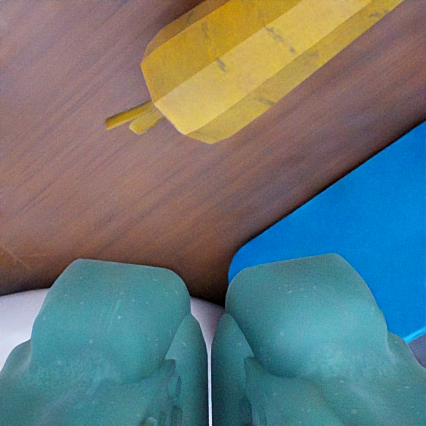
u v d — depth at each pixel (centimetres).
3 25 24.7
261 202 32.6
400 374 9.9
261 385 9.6
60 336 9.8
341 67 27.3
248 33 22.4
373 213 29.7
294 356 9.6
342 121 29.3
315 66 23.4
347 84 27.9
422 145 29.0
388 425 8.9
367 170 30.6
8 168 29.8
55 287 10.2
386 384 9.7
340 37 22.7
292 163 30.9
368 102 28.7
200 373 10.4
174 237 33.9
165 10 24.8
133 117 25.4
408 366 10.1
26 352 10.5
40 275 35.3
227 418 10.5
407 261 28.0
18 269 34.8
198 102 23.5
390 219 29.1
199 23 23.2
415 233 28.1
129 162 30.1
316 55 23.0
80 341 9.7
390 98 28.6
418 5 25.4
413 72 27.7
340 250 30.4
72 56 25.9
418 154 29.0
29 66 26.1
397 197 29.1
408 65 27.4
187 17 24.1
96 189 31.1
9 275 35.1
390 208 29.2
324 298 9.9
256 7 22.5
